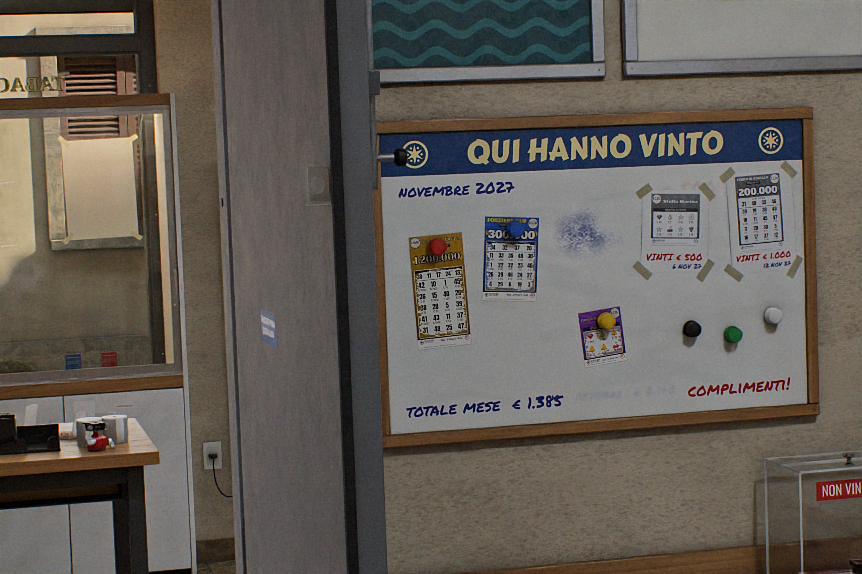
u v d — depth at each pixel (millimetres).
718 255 3548
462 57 3409
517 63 3435
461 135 3412
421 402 3427
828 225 3612
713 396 3564
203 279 8249
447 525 3468
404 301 3407
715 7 3520
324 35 2418
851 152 3614
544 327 3474
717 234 3544
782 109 3553
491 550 3492
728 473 3596
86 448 5945
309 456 2683
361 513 2440
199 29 8173
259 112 2938
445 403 3438
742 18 3534
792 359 3598
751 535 3616
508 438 3467
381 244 3384
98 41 8171
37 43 8110
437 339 3426
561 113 3469
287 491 2878
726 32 3528
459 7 3402
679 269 3530
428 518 3459
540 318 3471
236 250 3248
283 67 2715
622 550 3554
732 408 3575
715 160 3534
